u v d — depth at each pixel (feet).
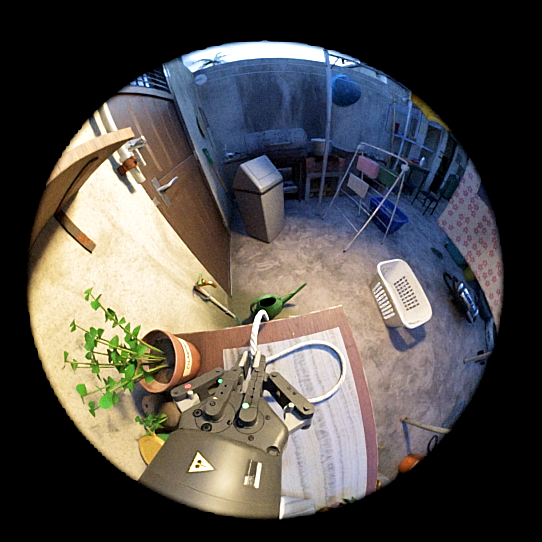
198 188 2.888
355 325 3.160
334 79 1.871
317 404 0.670
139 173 0.853
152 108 0.861
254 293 4.071
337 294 3.681
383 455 1.142
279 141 3.738
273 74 2.096
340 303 3.535
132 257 0.991
